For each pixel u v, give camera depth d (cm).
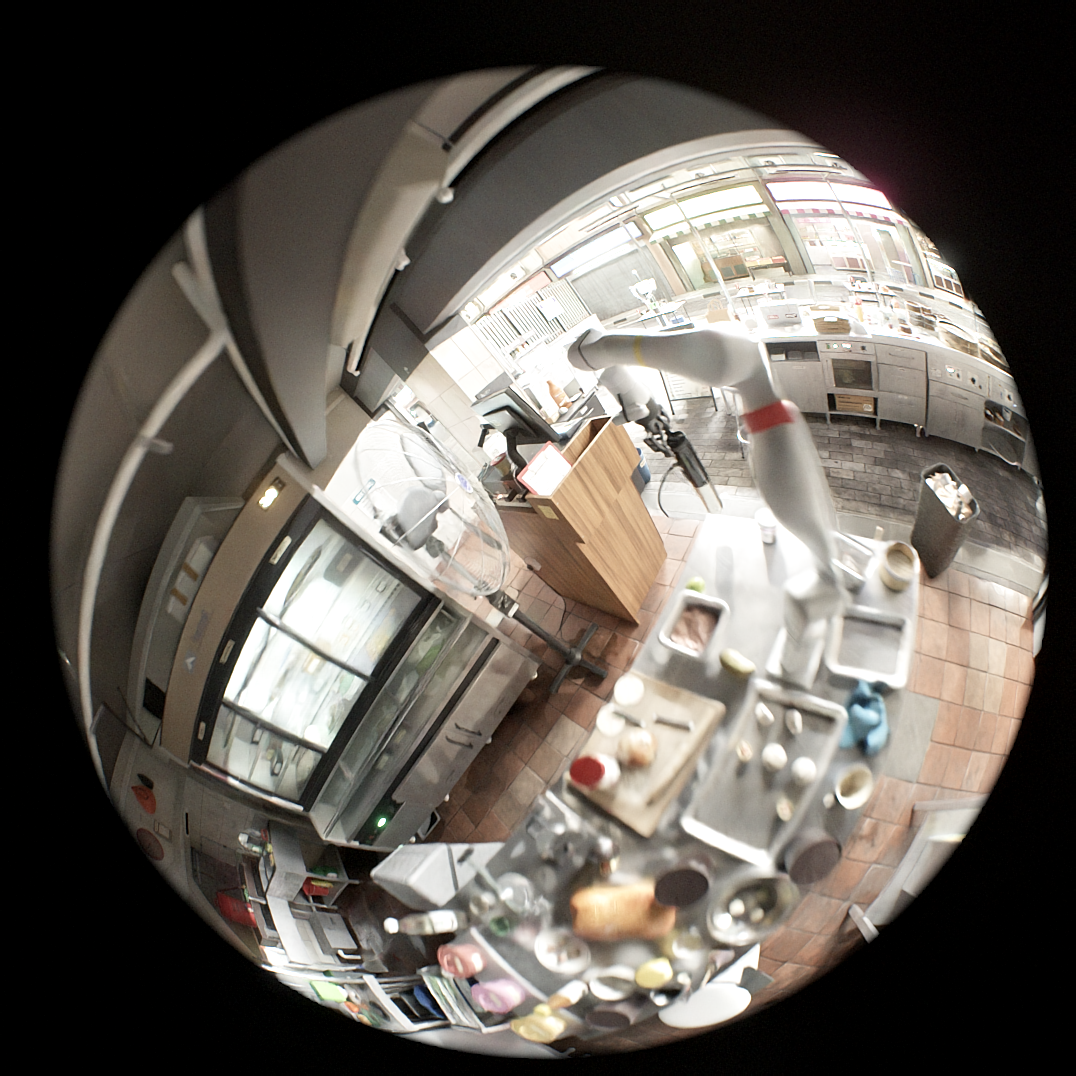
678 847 45.9
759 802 43.0
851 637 50.3
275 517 101.0
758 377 31.4
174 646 91.3
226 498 165.6
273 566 106.9
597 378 489.8
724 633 74.8
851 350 106.2
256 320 23.8
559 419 195.8
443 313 124.4
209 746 77.1
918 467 98.8
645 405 61.1
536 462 126.0
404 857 82.9
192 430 66.2
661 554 199.5
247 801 121.2
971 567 49.5
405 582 157.5
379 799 133.9
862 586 53.9
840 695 45.3
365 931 90.9
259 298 19.6
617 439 132.3
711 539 95.2
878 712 34.8
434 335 144.4
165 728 50.9
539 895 49.5
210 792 90.0
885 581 48.2
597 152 26.9
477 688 168.1
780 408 30.6
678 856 44.2
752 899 25.8
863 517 123.5
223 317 22.1
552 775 152.1
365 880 139.5
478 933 43.1
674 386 283.1
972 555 50.0
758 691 59.1
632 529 172.6
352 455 287.1
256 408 122.3
